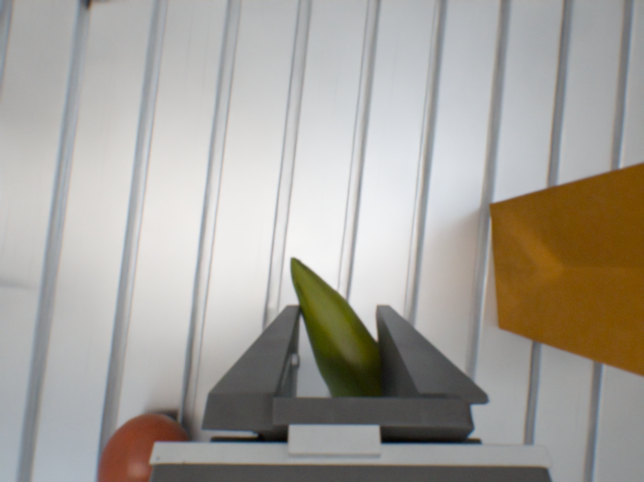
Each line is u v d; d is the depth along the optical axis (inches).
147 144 12.20
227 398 4.32
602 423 12.85
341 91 12.29
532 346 13.18
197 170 11.86
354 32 12.37
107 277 11.57
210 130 11.91
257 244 11.97
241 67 12.03
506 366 12.60
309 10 12.73
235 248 11.91
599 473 12.80
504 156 12.73
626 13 13.55
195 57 11.91
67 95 11.62
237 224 11.93
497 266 12.39
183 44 11.89
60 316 11.43
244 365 5.08
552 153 13.30
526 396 12.64
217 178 12.37
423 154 12.98
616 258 8.42
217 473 3.84
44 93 11.51
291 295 12.03
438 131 12.55
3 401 11.25
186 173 11.82
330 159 12.22
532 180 12.79
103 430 11.53
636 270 8.02
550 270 10.36
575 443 12.75
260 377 4.72
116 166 11.65
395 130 12.42
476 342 12.68
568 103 12.96
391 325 6.67
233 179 11.95
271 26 12.14
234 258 11.90
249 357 5.34
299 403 4.09
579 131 12.97
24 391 11.30
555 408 12.71
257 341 5.95
